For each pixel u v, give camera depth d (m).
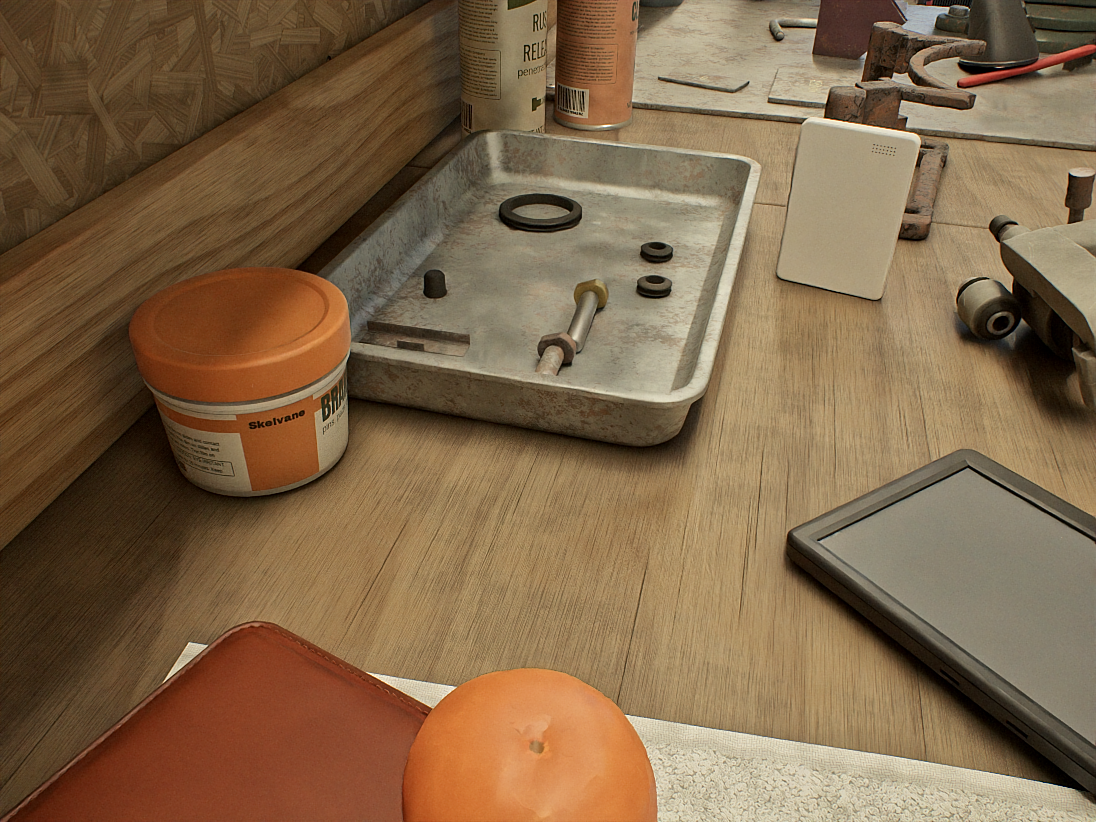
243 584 0.340
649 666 0.313
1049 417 0.441
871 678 0.311
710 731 0.287
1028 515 0.362
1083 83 0.908
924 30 1.081
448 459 0.403
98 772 0.256
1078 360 0.416
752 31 1.054
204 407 0.346
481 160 0.654
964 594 0.325
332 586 0.340
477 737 0.205
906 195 0.497
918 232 0.600
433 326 0.490
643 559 0.355
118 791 0.251
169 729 0.267
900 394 0.454
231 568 0.346
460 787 0.198
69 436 0.377
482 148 0.653
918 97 0.569
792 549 0.348
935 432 0.428
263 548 0.355
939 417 0.438
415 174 0.680
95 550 0.352
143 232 0.404
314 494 0.382
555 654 0.316
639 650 0.319
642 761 0.210
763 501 0.385
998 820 0.265
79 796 0.249
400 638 0.320
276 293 0.383
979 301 0.486
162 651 0.313
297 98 0.522
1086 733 0.276
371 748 0.264
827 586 0.339
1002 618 0.316
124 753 0.261
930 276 0.562
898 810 0.267
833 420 0.434
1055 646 0.305
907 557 0.341
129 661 0.309
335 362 0.364
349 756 0.262
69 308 0.366
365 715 0.273
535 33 0.677
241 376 0.339
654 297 0.522
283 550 0.355
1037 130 0.782
